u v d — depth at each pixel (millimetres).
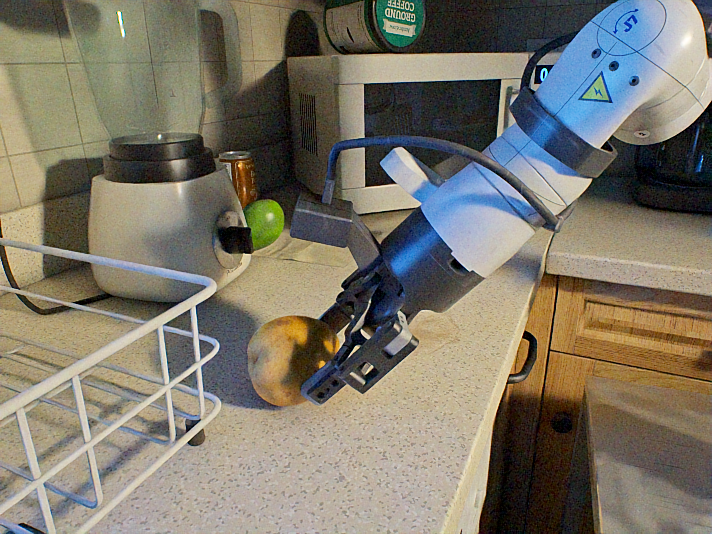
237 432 406
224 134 1014
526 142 342
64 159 719
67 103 712
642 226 882
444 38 1323
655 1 299
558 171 337
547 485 954
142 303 629
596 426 670
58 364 503
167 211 582
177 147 597
